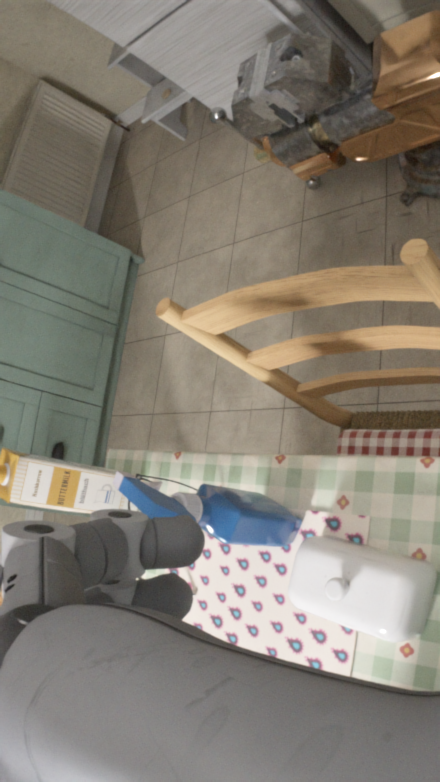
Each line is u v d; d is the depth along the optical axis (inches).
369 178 65.90
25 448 78.64
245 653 3.62
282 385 33.72
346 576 20.52
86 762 3.07
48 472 29.64
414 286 19.91
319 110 53.58
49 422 81.85
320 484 25.18
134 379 90.89
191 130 99.05
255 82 51.56
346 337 26.87
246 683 3.21
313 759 2.63
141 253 99.53
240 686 3.18
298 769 2.60
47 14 85.98
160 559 8.54
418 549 21.03
